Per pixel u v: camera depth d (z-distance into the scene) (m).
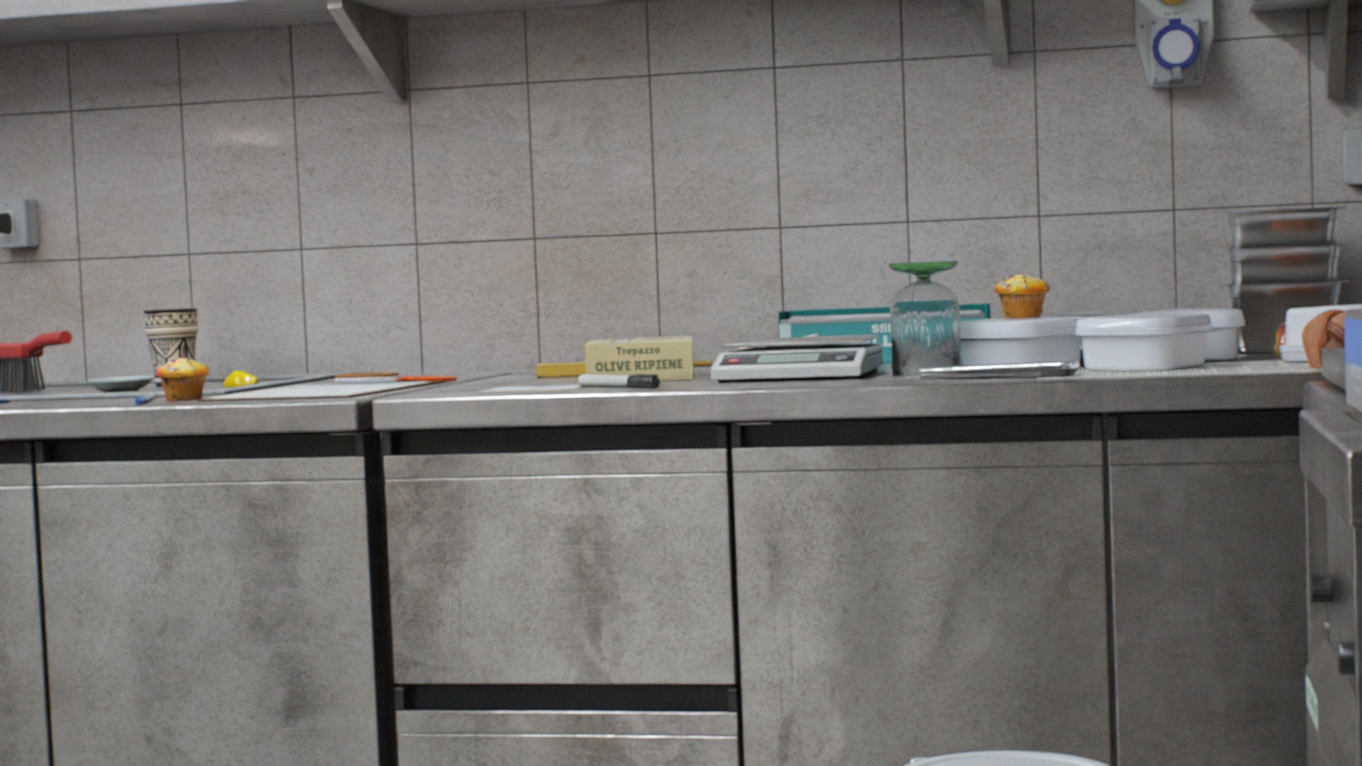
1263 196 3.091
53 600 2.790
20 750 2.815
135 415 2.720
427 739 2.689
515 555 2.647
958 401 2.490
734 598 2.602
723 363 2.714
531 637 2.650
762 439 2.602
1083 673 2.504
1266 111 3.082
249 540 2.724
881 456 2.539
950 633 2.535
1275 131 3.082
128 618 2.768
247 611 2.731
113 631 2.774
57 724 2.801
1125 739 2.498
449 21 3.342
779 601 2.578
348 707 2.710
